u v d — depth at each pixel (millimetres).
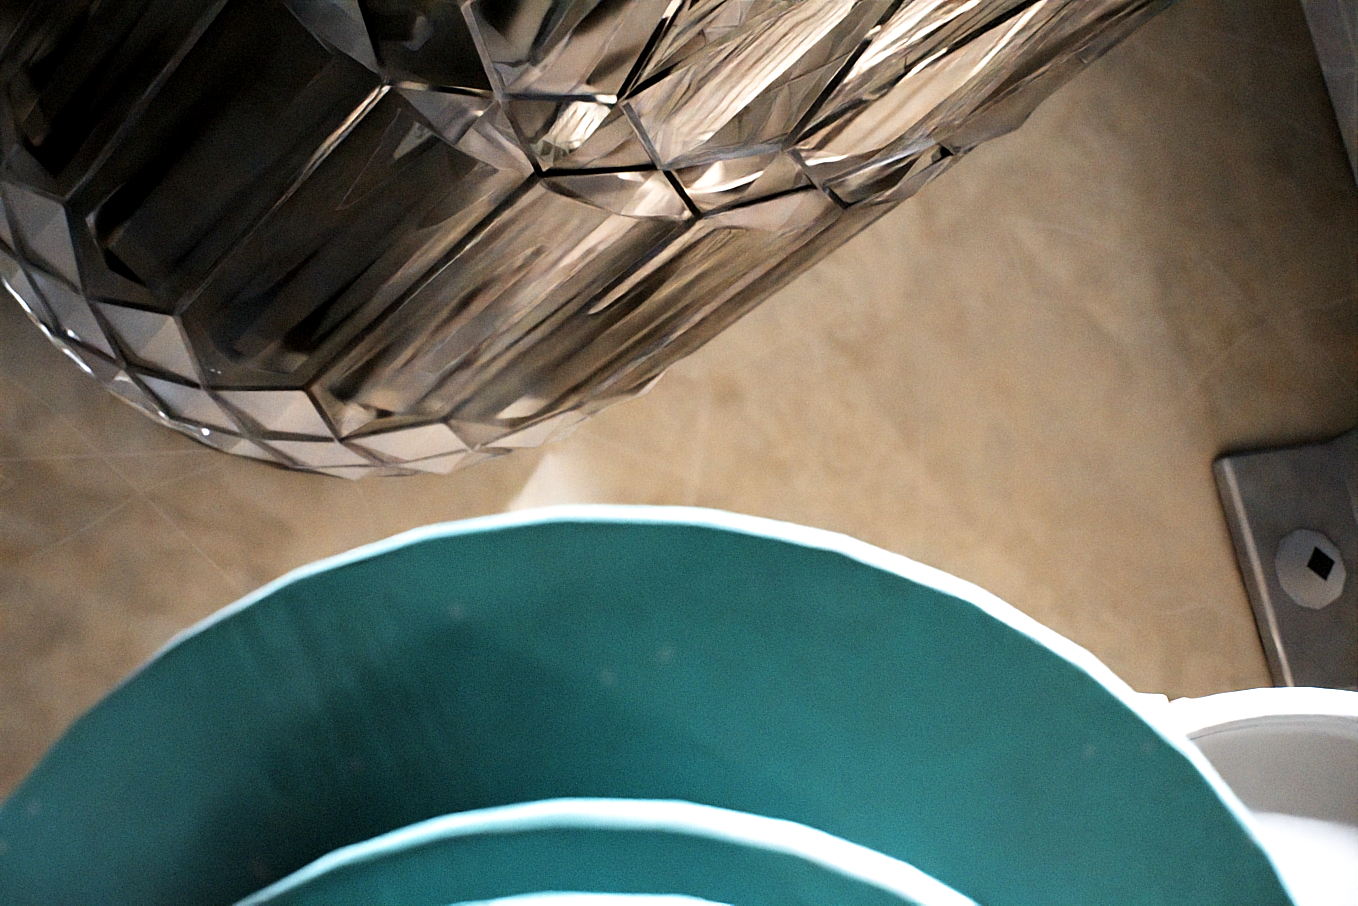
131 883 62
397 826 61
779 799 60
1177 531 327
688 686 61
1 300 275
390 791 61
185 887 62
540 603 62
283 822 61
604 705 61
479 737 61
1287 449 334
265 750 62
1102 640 319
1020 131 334
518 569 62
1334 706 186
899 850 61
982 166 331
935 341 321
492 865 56
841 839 60
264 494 281
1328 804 186
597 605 62
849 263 319
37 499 271
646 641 61
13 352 274
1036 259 330
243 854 61
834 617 62
